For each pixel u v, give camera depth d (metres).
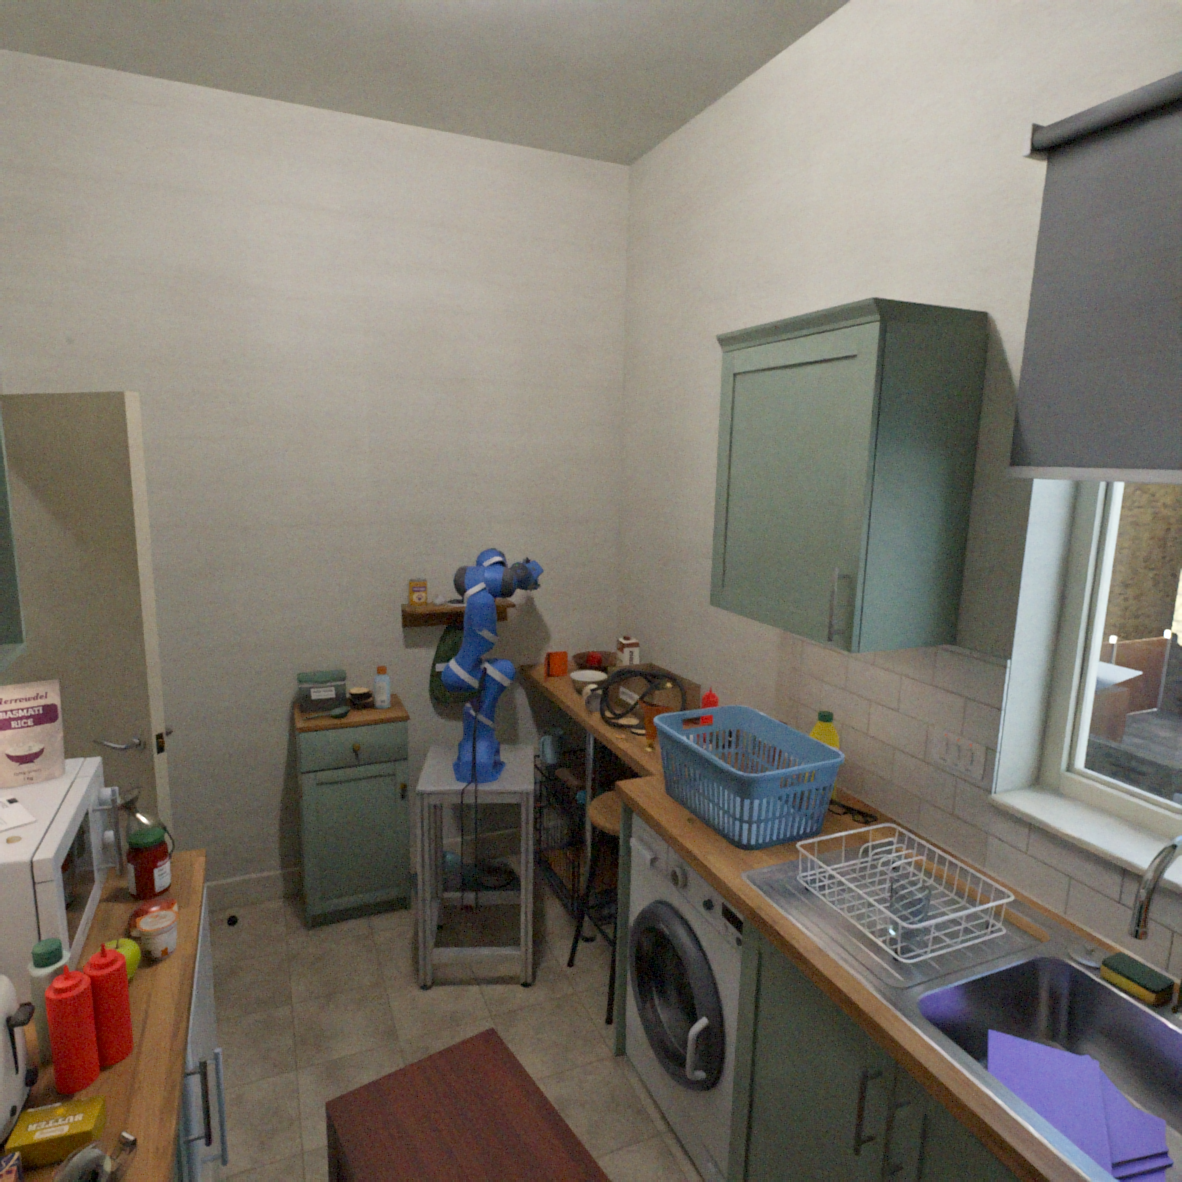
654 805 2.103
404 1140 1.544
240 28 2.276
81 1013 1.119
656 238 3.103
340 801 2.946
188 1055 1.335
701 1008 1.861
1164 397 1.391
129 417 2.008
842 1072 1.438
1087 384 1.518
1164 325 1.387
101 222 2.601
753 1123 1.721
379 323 3.001
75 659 2.269
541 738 3.375
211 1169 1.580
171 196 2.666
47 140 2.509
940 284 1.850
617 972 2.353
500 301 3.170
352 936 2.970
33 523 2.265
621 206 3.303
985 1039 1.454
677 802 2.124
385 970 2.780
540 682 3.221
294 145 2.786
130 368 2.704
